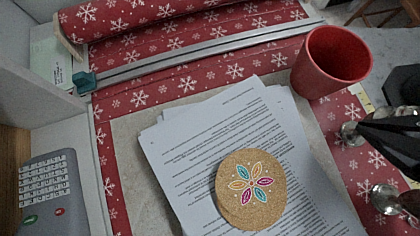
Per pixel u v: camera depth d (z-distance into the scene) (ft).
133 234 0.933
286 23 1.235
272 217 0.765
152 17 1.141
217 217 0.801
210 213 0.807
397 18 4.793
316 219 0.776
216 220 0.797
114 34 1.314
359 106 1.087
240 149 0.832
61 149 0.992
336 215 0.776
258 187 0.783
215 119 0.926
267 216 0.767
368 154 1.004
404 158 0.567
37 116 1.012
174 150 0.891
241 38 1.213
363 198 0.939
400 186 0.948
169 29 1.303
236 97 0.953
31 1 1.351
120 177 1.021
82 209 0.928
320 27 0.880
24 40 1.321
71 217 0.857
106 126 1.118
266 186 0.783
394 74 1.540
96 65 1.248
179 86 1.171
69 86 1.191
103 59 1.259
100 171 1.044
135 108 1.143
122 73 1.195
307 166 0.843
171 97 1.152
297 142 0.877
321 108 1.094
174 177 0.857
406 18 4.778
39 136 1.120
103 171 1.043
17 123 1.014
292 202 0.803
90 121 1.133
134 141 1.076
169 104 1.130
